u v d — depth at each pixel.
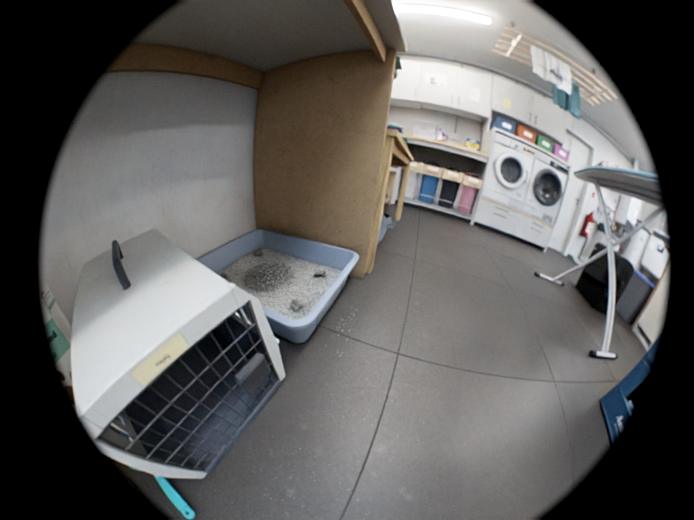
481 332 0.521
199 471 0.102
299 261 0.707
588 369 0.275
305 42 0.296
